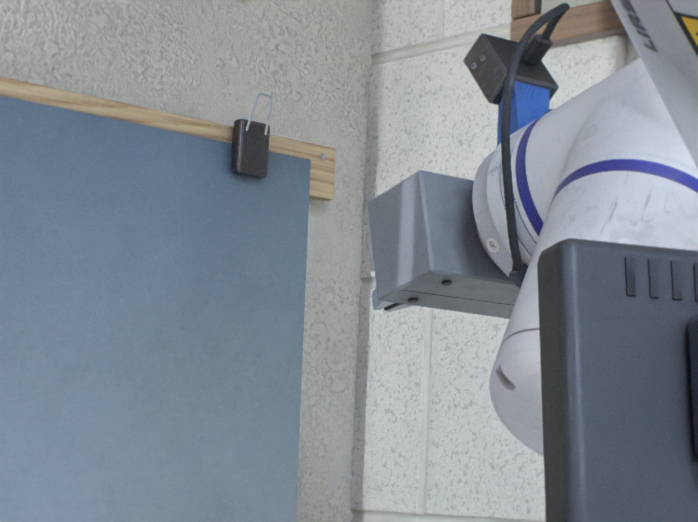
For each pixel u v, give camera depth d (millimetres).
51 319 1274
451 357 1423
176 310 1351
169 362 1343
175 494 1337
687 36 582
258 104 1457
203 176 1380
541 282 527
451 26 1472
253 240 1409
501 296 1020
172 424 1340
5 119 1261
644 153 846
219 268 1383
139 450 1317
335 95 1516
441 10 1488
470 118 1441
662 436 511
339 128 1517
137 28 1378
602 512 498
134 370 1320
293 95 1484
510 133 1005
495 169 956
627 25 606
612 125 869
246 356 1394
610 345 513
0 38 1293
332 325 1496
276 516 1402
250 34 1456
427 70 1488
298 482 1458
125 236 1324
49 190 1282
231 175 1399
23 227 1264
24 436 1251
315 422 1475
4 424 1241
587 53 1351
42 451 1260
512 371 797
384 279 1003
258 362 1402
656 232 805
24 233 1264
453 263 978
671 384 517
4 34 1296
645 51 610
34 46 1313
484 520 1377
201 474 1355
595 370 509
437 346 1437
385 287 1001
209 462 1361
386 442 1470
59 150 1290
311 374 1476
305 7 1500
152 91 1384
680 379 518
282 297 1425
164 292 1345
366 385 1498
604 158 853
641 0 578
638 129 858
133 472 1312
